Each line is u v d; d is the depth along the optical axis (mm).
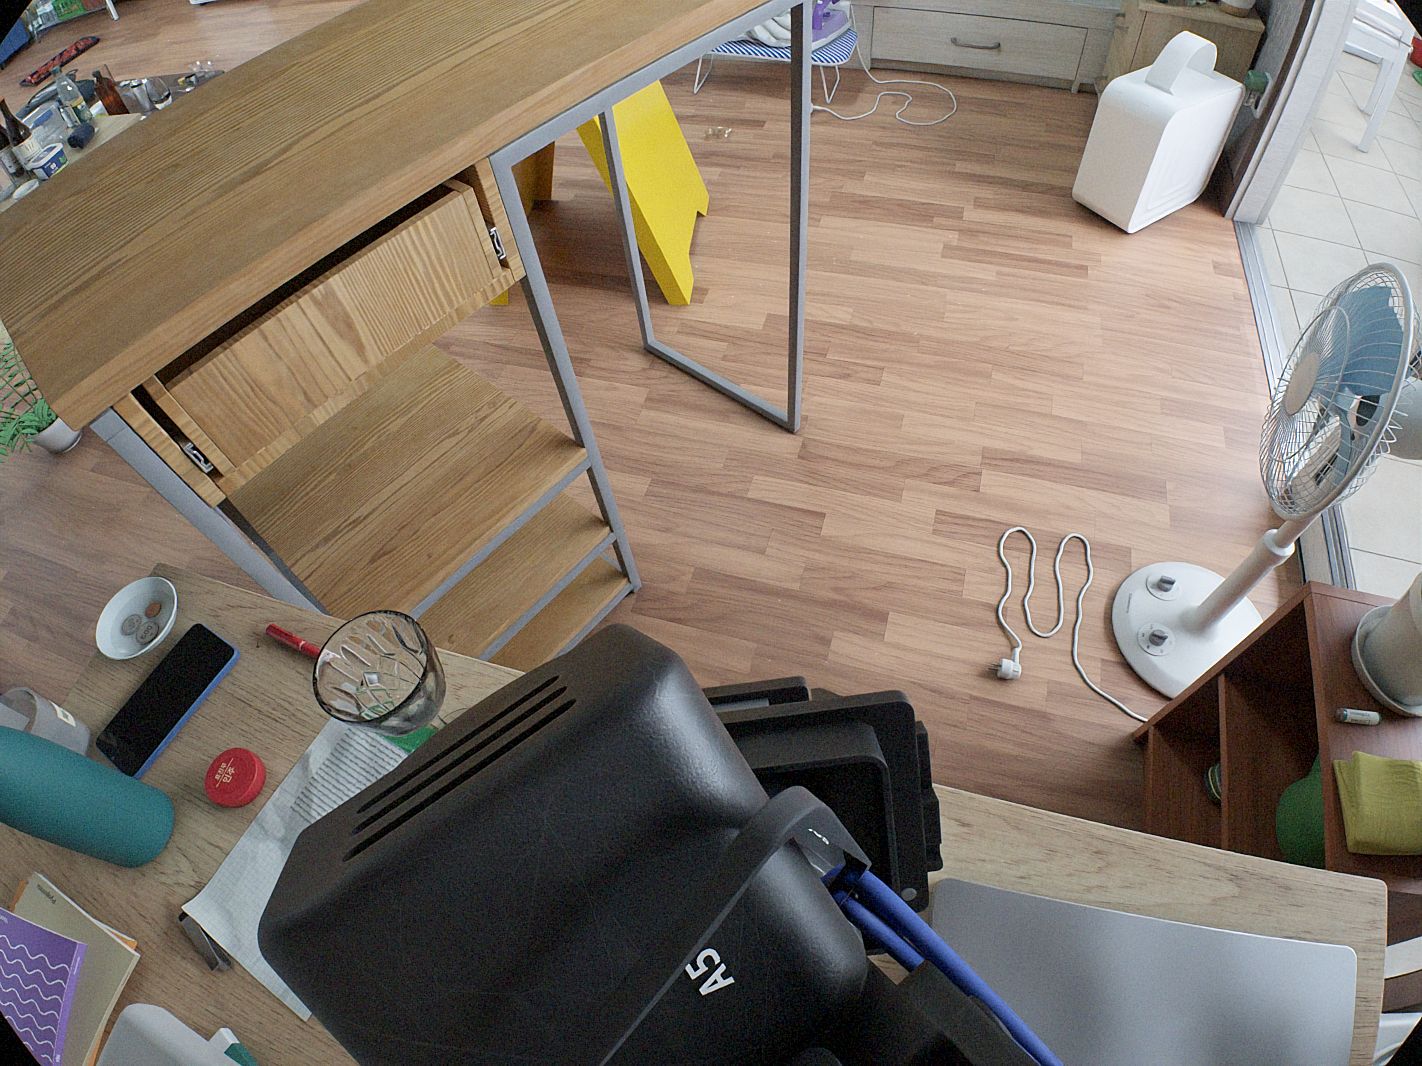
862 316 1949
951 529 1559
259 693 660
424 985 70
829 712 197
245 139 756
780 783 185
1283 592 1413
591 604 1447
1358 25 2031
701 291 2055
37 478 1872
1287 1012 441
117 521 1754
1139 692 1329
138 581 720
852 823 204
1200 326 1850
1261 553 1120
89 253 660
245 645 690
